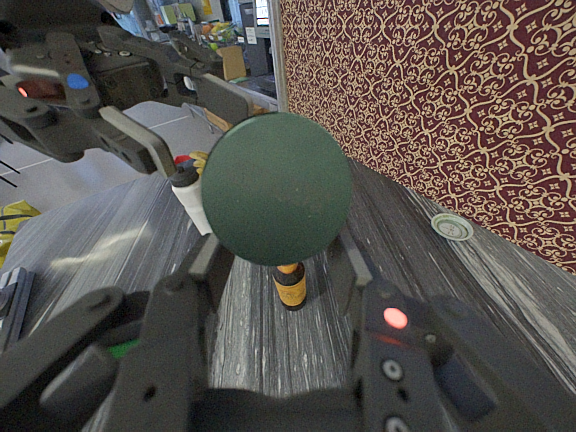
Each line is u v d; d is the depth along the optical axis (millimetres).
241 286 508
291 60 882
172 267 565
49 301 527
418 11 467
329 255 106
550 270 468
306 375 377
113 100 123
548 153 405
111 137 92
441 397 59
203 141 3139
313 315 447
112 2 168
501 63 401
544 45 352
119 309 56
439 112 524
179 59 134
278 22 822
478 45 415
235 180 75
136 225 693
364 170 792
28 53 113
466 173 538
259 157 73
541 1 335
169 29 2924
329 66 736
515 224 502
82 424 51
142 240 643
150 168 100
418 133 590
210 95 135
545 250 478
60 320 51
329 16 648
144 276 553
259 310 465
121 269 575
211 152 75
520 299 433
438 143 559
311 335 421
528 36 361
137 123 94
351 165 822
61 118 94
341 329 424
